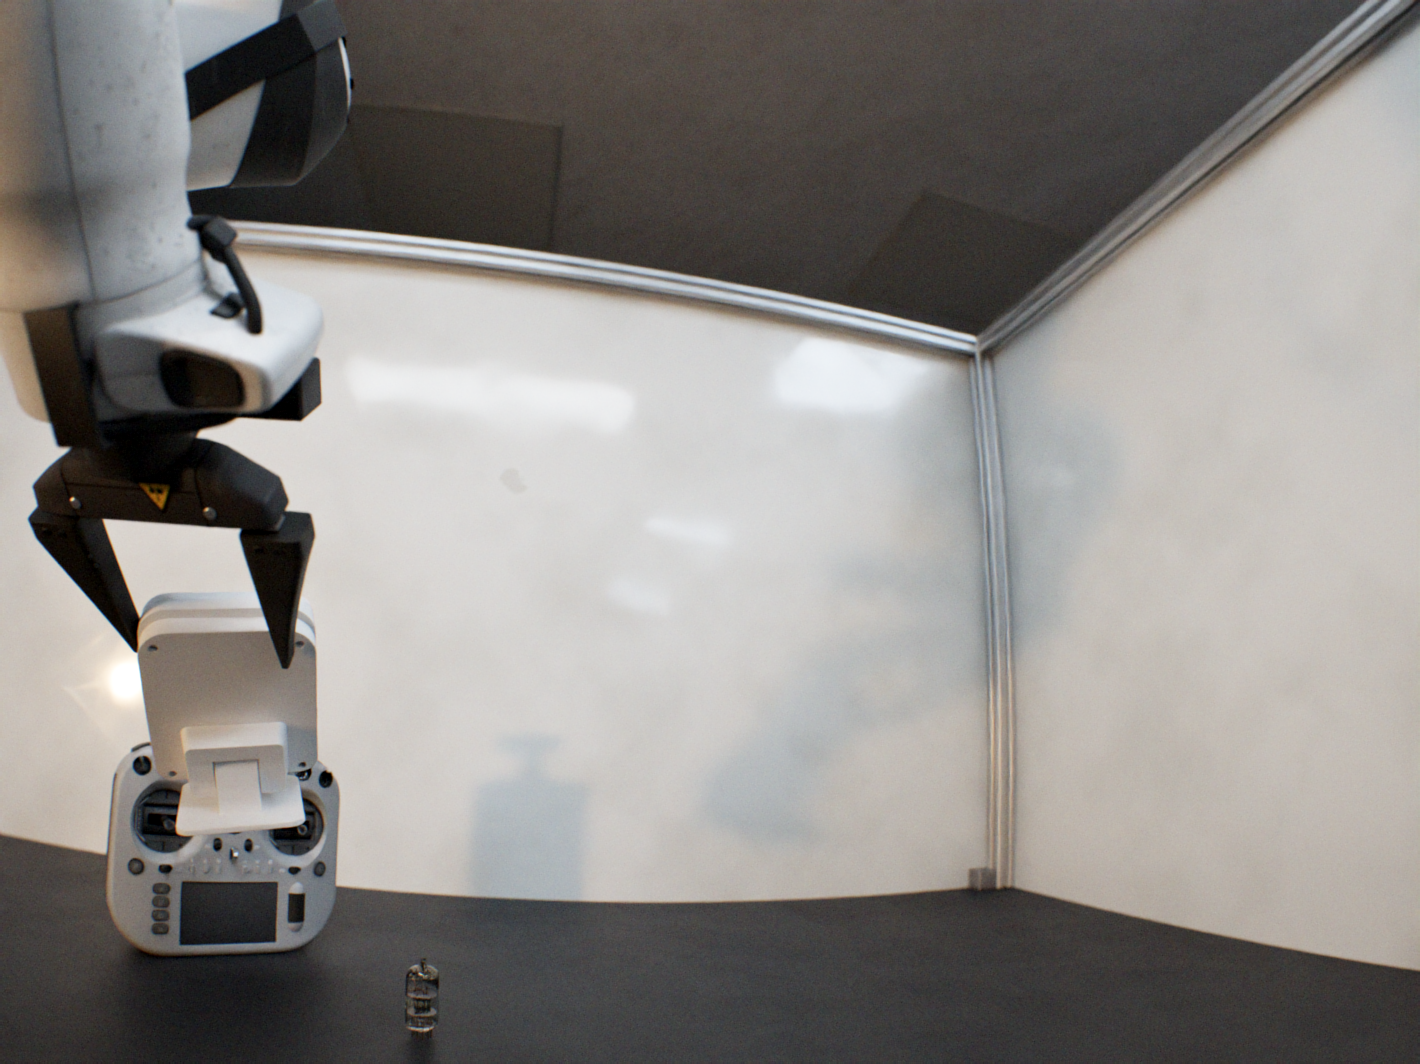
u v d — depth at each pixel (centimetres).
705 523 98.3
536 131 184.0
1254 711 62.4
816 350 109.1
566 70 164.5
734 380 104.3
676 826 88.3
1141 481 81.1
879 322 110.6
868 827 94.2
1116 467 85.5
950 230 216.8
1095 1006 46.6
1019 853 94.7
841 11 144.7
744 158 194.5
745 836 90.1
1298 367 60.1
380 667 83.9
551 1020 45.2
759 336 107.1
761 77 165.7
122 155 18.7
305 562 32.6
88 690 73.6
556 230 228.3
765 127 182.4
